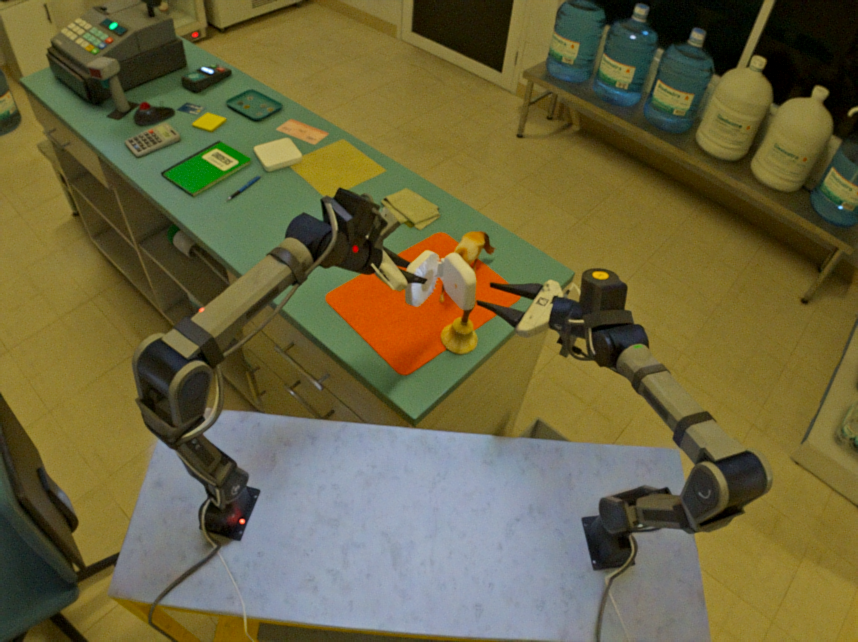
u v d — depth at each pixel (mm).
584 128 3592
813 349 2627
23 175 2972
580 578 1005
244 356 2121
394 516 1053
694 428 733
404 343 1316
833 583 1929
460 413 1468
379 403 1283
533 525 1061
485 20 3619
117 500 1937
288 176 1657
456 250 1347
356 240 918
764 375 2505
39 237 2686
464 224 1584
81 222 2769
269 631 1444
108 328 2385
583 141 3524
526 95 3268
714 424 738
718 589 1905
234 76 1993
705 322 2674
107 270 2585
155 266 2174
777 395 2442
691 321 2669
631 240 2985
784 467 2222
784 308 2779
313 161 1707
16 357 2254
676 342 2582
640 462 1157
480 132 3485
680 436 750
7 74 3609
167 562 963
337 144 1769
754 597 1891
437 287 1429
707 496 686
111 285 2532
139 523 999
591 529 1047
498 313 1033
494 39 3660
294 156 1681
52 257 2611
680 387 799
